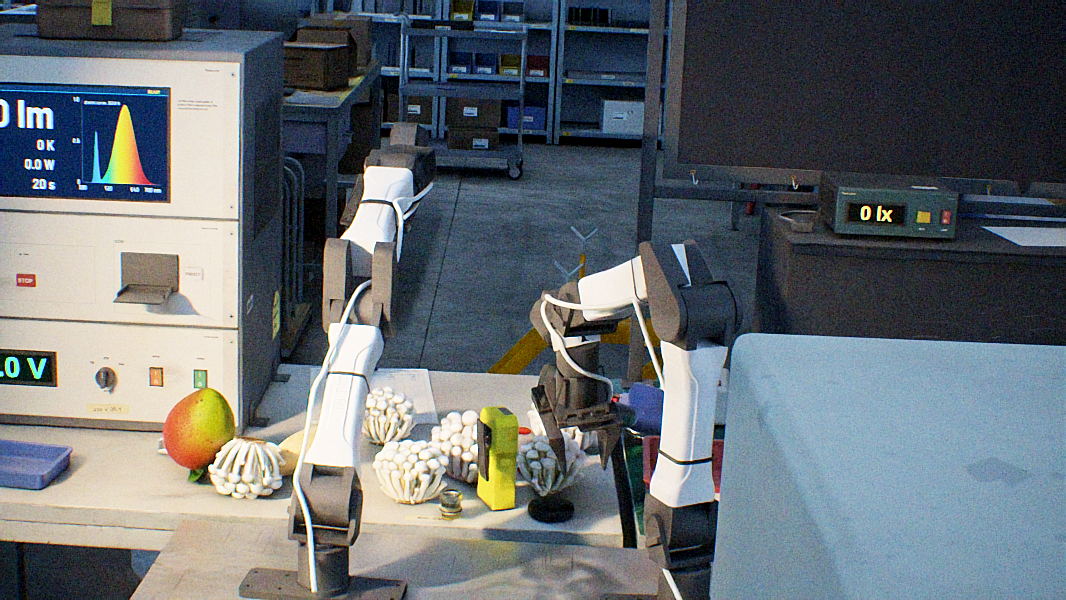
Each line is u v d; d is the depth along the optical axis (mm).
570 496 2241
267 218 2562
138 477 2226
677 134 2693
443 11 10407
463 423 2310
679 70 2668
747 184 9446
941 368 310
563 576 1973
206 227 2332
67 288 2354
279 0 7898
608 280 1935
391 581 1911
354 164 9175
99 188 2318
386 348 5640
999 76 2670
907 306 2461
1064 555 218
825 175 2590
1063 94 2680
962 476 249
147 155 2306
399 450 2183
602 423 2097
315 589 1822
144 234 2335
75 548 3783
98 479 2209
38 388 2391
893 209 2476
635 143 10885
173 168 2312
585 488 2275
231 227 2333
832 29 2648
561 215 8218
